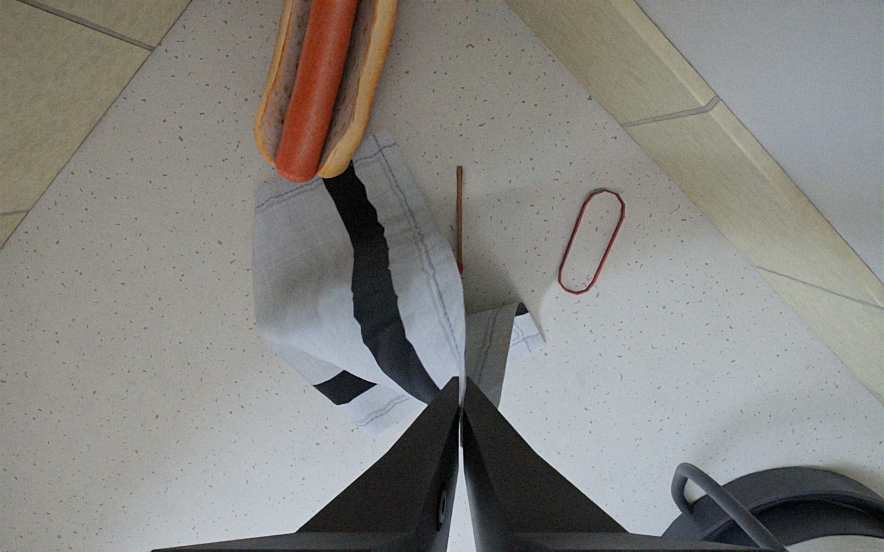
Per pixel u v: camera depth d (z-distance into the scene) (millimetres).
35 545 297
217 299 266
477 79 244
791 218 185
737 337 277
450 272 152
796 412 289
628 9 161
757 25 127
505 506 71
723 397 285
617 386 282
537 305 271
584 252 265
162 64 239
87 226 256
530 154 253
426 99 246
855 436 293
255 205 252
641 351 278
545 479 78
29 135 212
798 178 171
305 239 252
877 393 277
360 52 218
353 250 241
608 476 295
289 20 209
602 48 193
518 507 71
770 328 277
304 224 253
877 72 110
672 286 270
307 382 277
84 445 283
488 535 83
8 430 280
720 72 156
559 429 287
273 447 286
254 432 284
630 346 277
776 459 295
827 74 122
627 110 225
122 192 252
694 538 282
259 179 252
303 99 208
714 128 175
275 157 221
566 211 259
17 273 260
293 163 211
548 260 265
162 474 288
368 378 172
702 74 165
